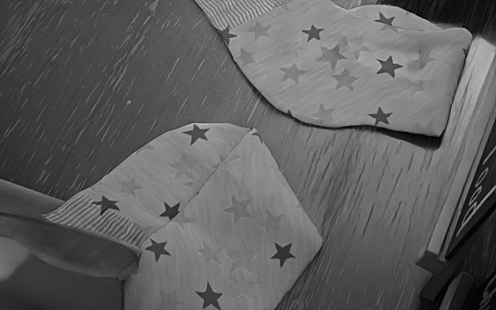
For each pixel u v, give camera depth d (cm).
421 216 64.9
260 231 63.1
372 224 64.5
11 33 71.9
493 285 52.9
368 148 67.6
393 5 74.4
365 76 70.2
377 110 68.8
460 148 62.2
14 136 67.3
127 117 68.4
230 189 64.3
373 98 69.3
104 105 68.8
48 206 63.2
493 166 56.2
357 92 69.6
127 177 65.5
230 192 64.2
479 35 73.1
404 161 67.1
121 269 60.3
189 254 60.9
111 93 69.4
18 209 63.4
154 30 72.4
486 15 74.2
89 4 73.6
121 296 60.7
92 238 59.4
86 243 59.9
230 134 67.6
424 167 66.9
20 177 65.6
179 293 59.3
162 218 63.9
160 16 73.2
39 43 71.5
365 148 67.6
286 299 61.6
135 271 59.1
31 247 61.0
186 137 67.0
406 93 69.4
